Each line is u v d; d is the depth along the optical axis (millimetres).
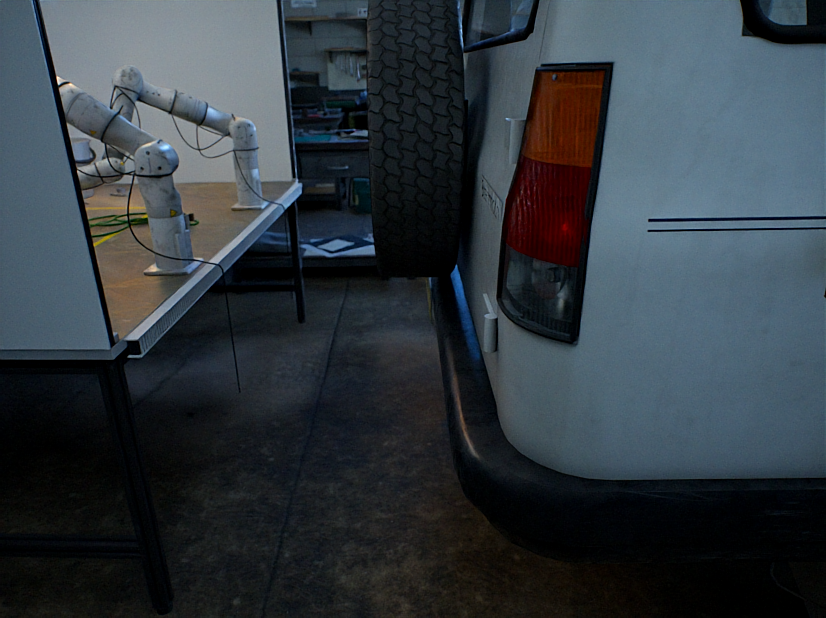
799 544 876
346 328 3123
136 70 2059
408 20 1236
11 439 2239
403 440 2176
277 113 2842
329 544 1709
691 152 703
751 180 709
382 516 1811
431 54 1212
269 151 2911
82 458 2118
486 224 1092
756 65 678
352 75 7491
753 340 765
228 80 2795
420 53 1213
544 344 818
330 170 3550
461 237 1561
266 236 3897
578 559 907
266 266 3789
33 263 1137
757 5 657
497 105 1123
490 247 1041
